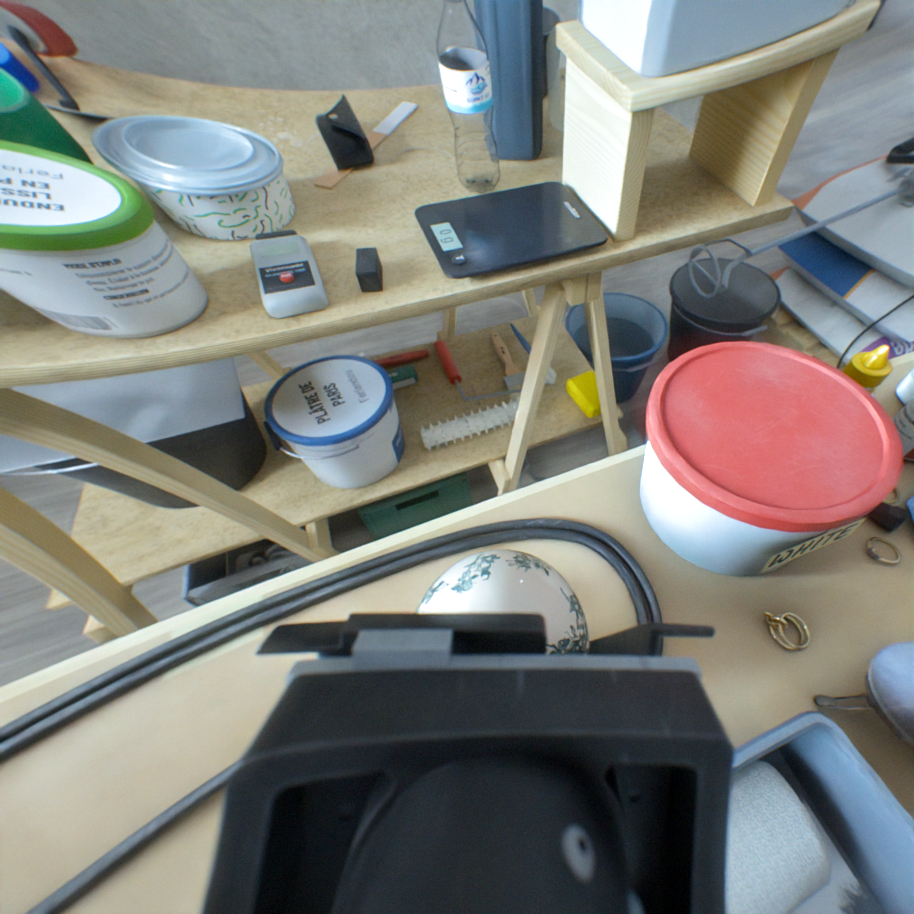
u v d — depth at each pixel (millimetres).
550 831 96
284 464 1029
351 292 588
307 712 109
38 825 293
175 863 278
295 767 103
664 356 1658
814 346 1587
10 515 677
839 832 273
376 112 886
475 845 92
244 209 619
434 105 914
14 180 488
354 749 104
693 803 117
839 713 309
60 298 490
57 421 606
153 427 783
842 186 1404
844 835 270
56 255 465
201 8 1620
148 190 609
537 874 90
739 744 297
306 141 810
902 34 3149
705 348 351
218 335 537
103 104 793
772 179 694
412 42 1774
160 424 787
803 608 344
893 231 1301
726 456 296
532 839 94
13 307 544
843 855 275
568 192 705
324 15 1677
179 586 1171
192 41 1647
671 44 518
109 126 635
